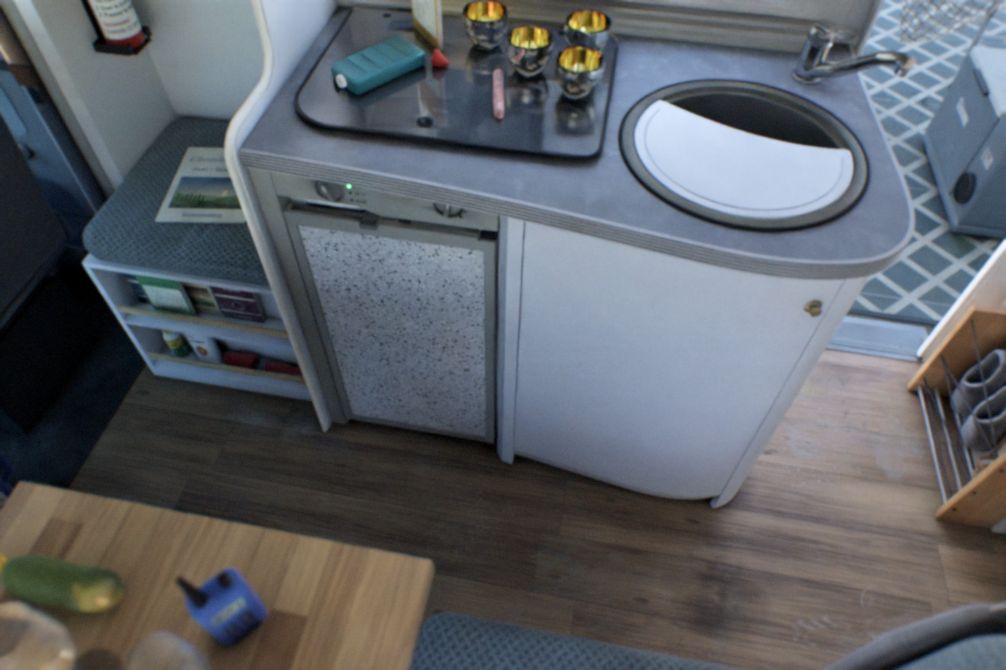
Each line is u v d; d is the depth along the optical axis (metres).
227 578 0.693
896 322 2.158
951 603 1.623
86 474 1.814
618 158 1.194
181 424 1.910
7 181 1.573
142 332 1.905
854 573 1.665
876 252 1.055
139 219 1.627
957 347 1.828
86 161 1.730
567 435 1.641
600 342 1.345
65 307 1.957
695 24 1.426
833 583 1.650
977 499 1.646
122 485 1.795
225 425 1.909
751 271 1.070
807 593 1.635
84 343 2.055
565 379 1.475
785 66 1.382
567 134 1.217
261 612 0.762
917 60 3.112
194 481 1.804
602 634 1.575
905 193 1.141
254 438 1.885
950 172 2.454
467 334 1.491
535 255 1.226
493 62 1.362
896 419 1.936
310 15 1.406
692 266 1.124
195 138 1.822
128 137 1.753
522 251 1.230
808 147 1.211
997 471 1.546
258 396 1.970
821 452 1.870
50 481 1.801
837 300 1.145
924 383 1.927
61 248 1.846
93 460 1.839
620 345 1.331
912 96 2.932
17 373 1.822
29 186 1.643
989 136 2.238
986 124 2.266
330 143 1.214
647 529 1.731
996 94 2.244
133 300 1.846
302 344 1.626
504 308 1.370
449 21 1.461
